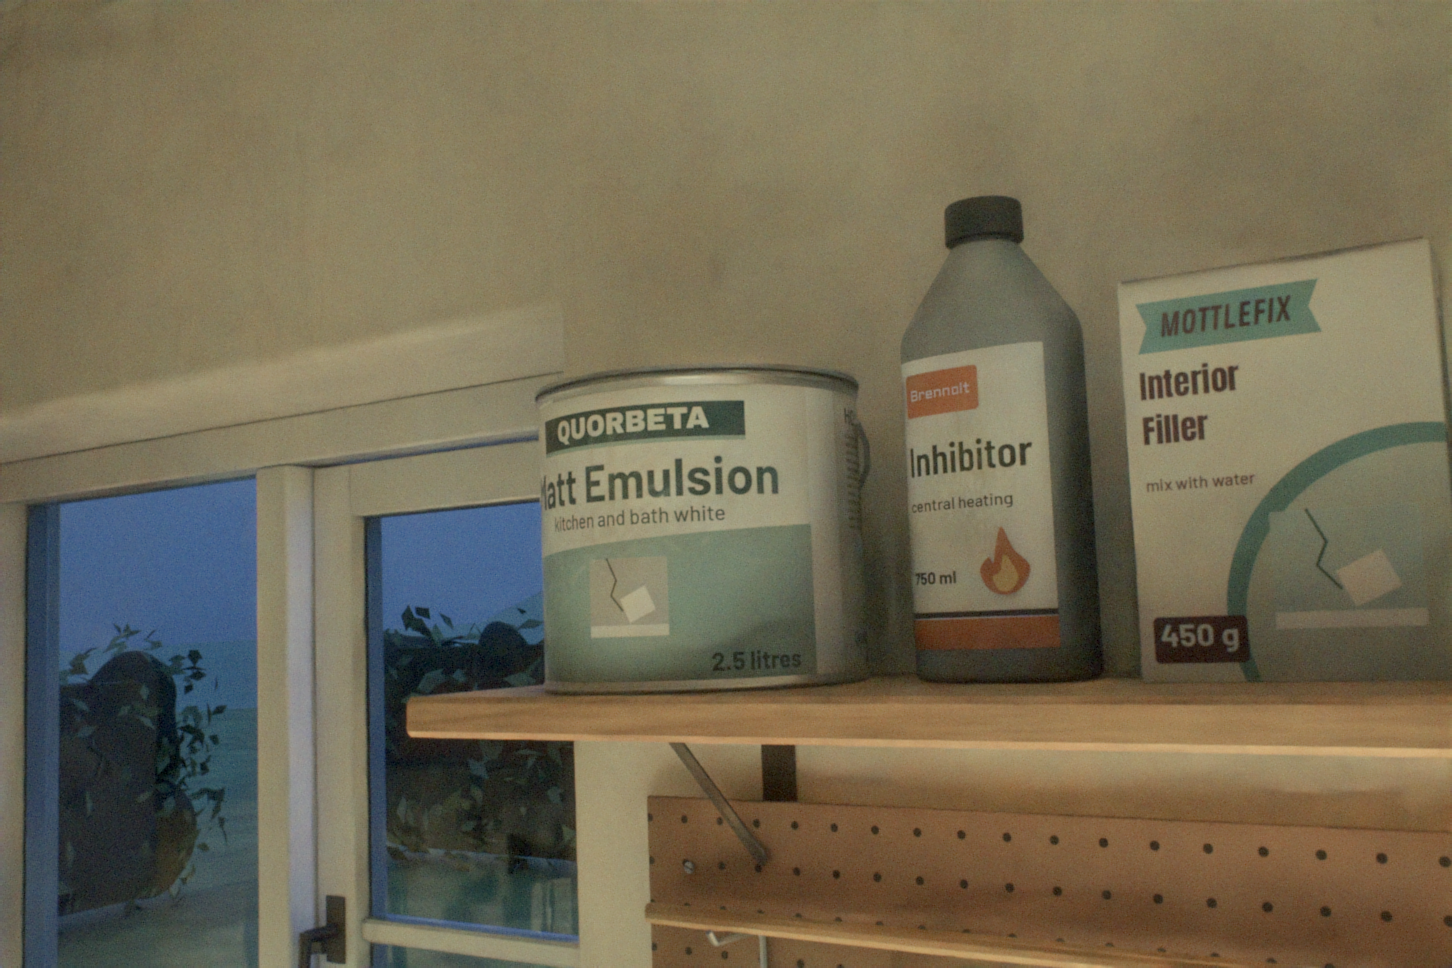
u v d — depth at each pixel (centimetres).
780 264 84.1
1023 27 76.4
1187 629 57.8
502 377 117.2
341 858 130.0
